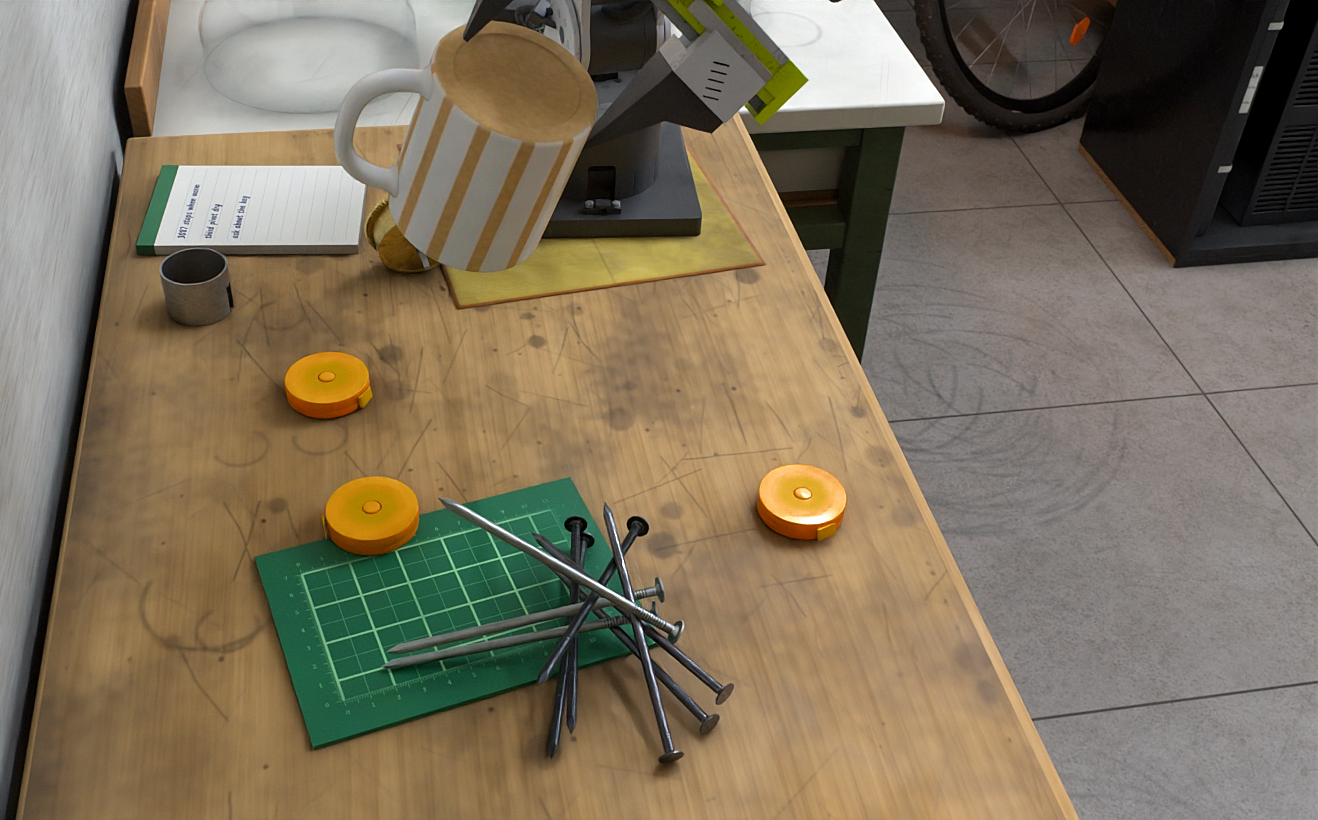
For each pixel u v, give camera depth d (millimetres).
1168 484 2236
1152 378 2441
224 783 660
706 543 795
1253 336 2550
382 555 771
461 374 896
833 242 1370
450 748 682
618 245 1014
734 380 907
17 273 773
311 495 807
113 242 986
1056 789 682
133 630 726
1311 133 2642
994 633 1980
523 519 797
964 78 2919
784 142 1286
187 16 1297
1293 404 2407
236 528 784
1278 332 2564
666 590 766
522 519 797
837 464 851
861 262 1388
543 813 657
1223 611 2035
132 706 690
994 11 3543
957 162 2965
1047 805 675
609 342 930
